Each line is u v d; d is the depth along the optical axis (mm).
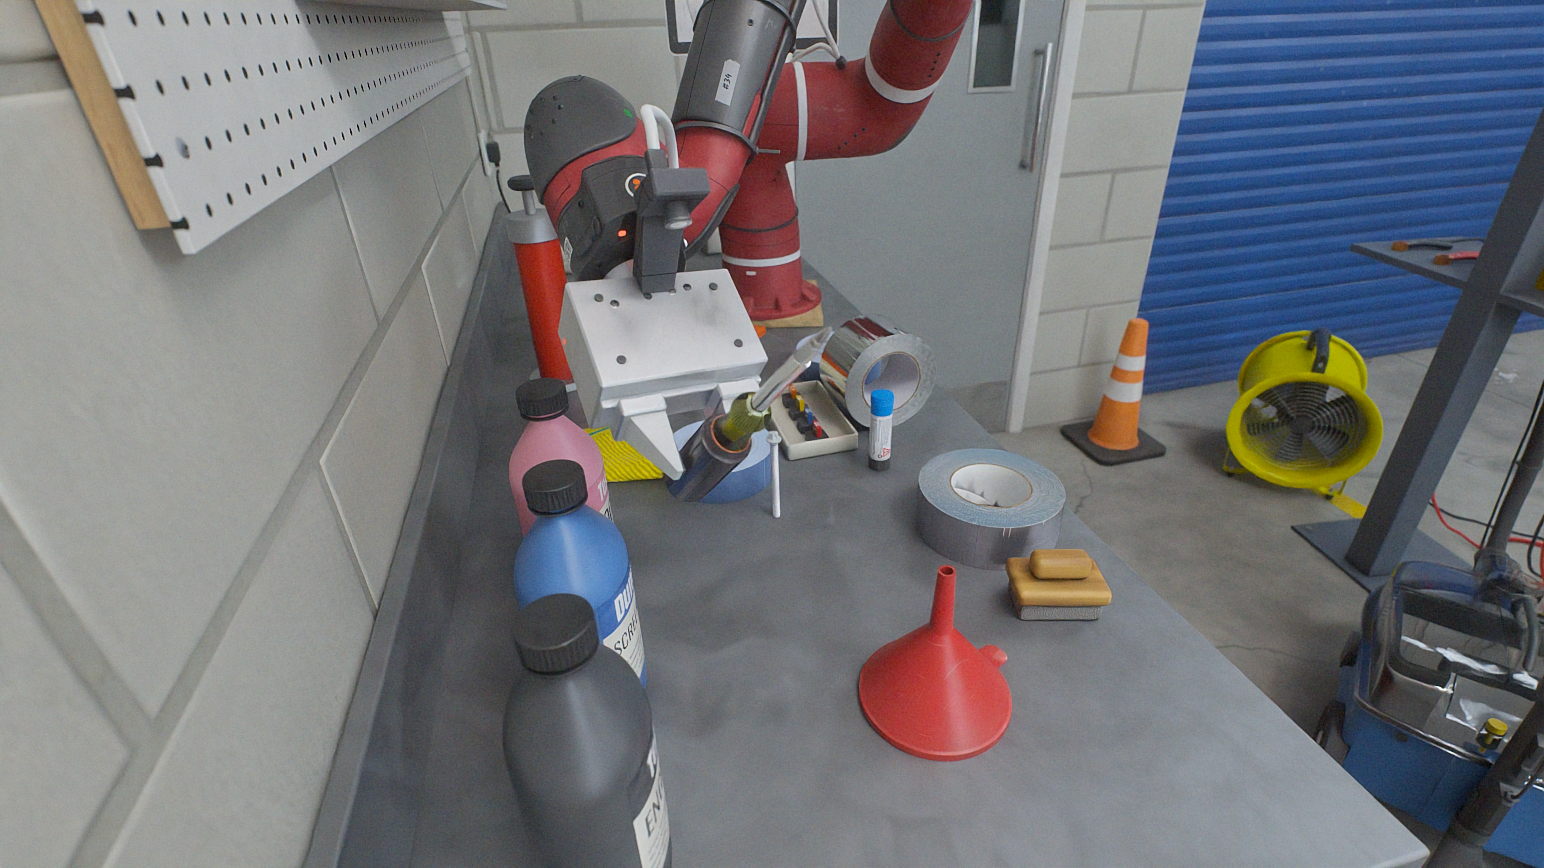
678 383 478
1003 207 2287
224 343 381
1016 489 758
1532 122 2850
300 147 460
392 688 484
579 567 485
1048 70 2060
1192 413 2798
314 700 418
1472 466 2434
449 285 997
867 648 616
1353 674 1450
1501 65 2697
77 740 245
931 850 467
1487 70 2696
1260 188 2667
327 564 465
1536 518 2186
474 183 1398
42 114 274
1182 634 620
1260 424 2289
